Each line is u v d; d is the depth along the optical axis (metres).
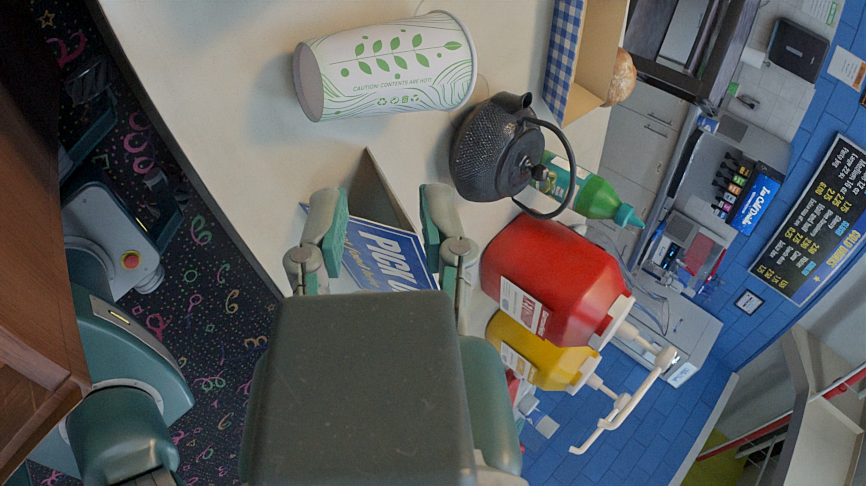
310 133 0.293
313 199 0.144
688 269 2.984
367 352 0.061
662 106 2.190
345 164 0.336
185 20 0.182
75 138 0.620
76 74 0.686
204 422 1.790
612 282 0.563
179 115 0.212
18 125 0.264
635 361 4.100
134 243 0.709
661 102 2.177
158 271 0.854
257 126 0.257
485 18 0.352
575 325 0.555
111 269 0.685
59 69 0.640
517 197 0.613
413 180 0.413
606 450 3.591
